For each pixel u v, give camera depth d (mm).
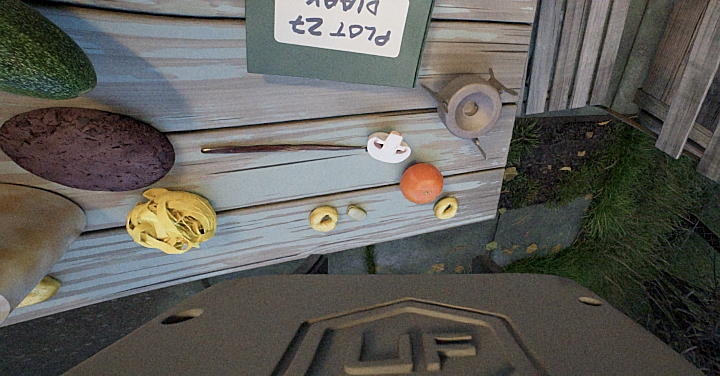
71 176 253
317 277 80
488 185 504
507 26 375
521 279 91
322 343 52
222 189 334
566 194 1784
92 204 292
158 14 248
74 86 205
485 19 360
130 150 261
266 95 305
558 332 60
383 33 304
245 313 58
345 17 282
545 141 1525
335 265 1400
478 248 1754
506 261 1936
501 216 1686
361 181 406
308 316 59
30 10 198
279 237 398
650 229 2454
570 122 1526
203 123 293
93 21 231
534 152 1534
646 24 1385
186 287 1143
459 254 1716
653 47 1479
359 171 398
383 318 63
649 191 2162
